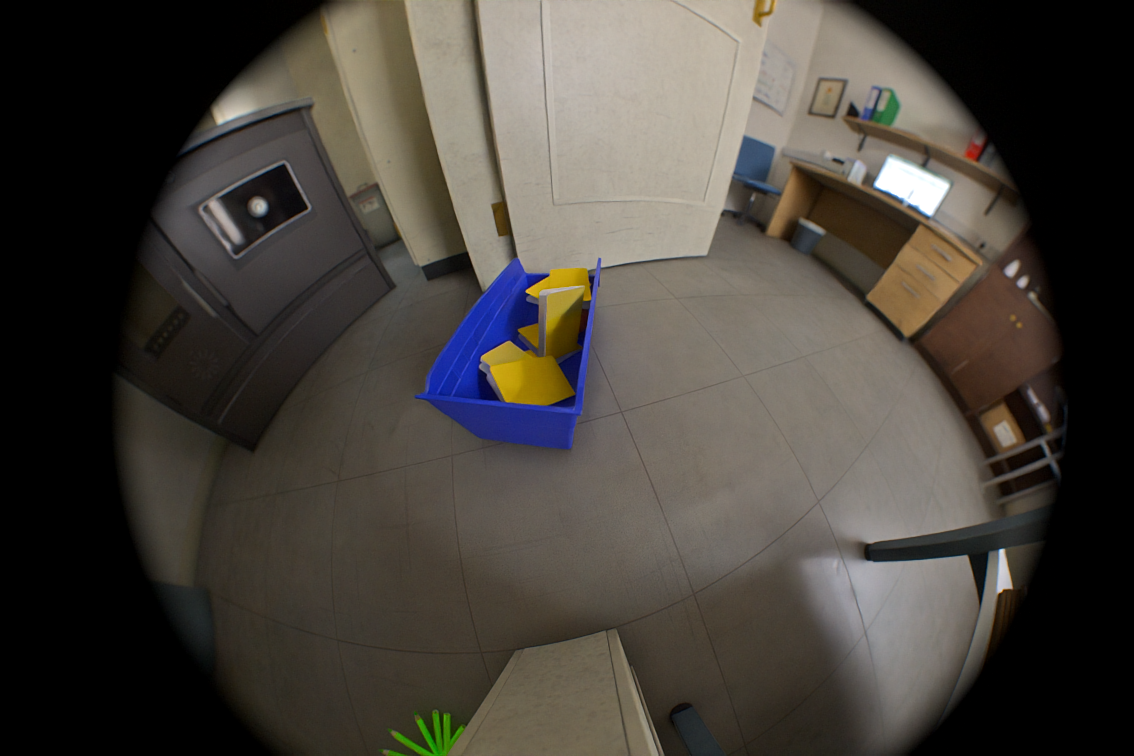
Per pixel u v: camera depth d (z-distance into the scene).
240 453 0.270
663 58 0.173
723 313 0.584
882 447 0.325
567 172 0.401
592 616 0.222
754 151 1.076
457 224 0.606
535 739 0.053
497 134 0.267
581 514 0.302
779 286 0.760
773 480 0.316
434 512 0.291
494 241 0.518
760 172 1.219
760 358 0.483
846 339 0.583
